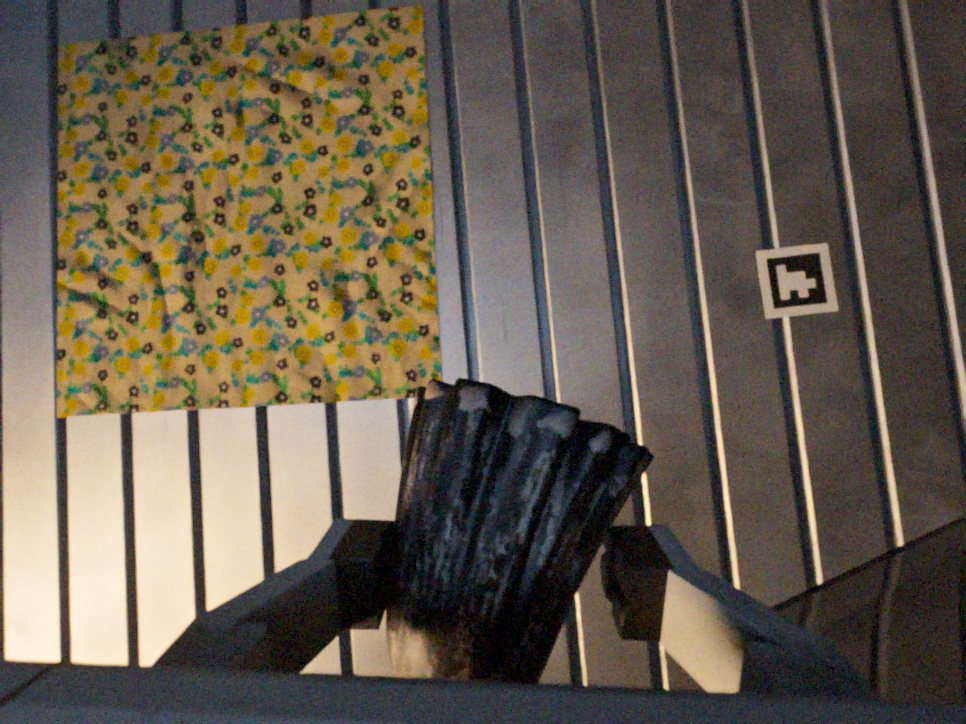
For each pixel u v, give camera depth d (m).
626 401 0.292
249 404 0.297
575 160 0.292
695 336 0.291
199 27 0.318
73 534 0.302
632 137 0.290
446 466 0.075
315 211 0.302
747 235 0.281
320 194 0.303
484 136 0.297
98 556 0.300
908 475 0.265
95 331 0.309
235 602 0.068
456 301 0.292
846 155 0.279
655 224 0.285
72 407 0.307
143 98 0.317
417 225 0.296
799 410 0.272
